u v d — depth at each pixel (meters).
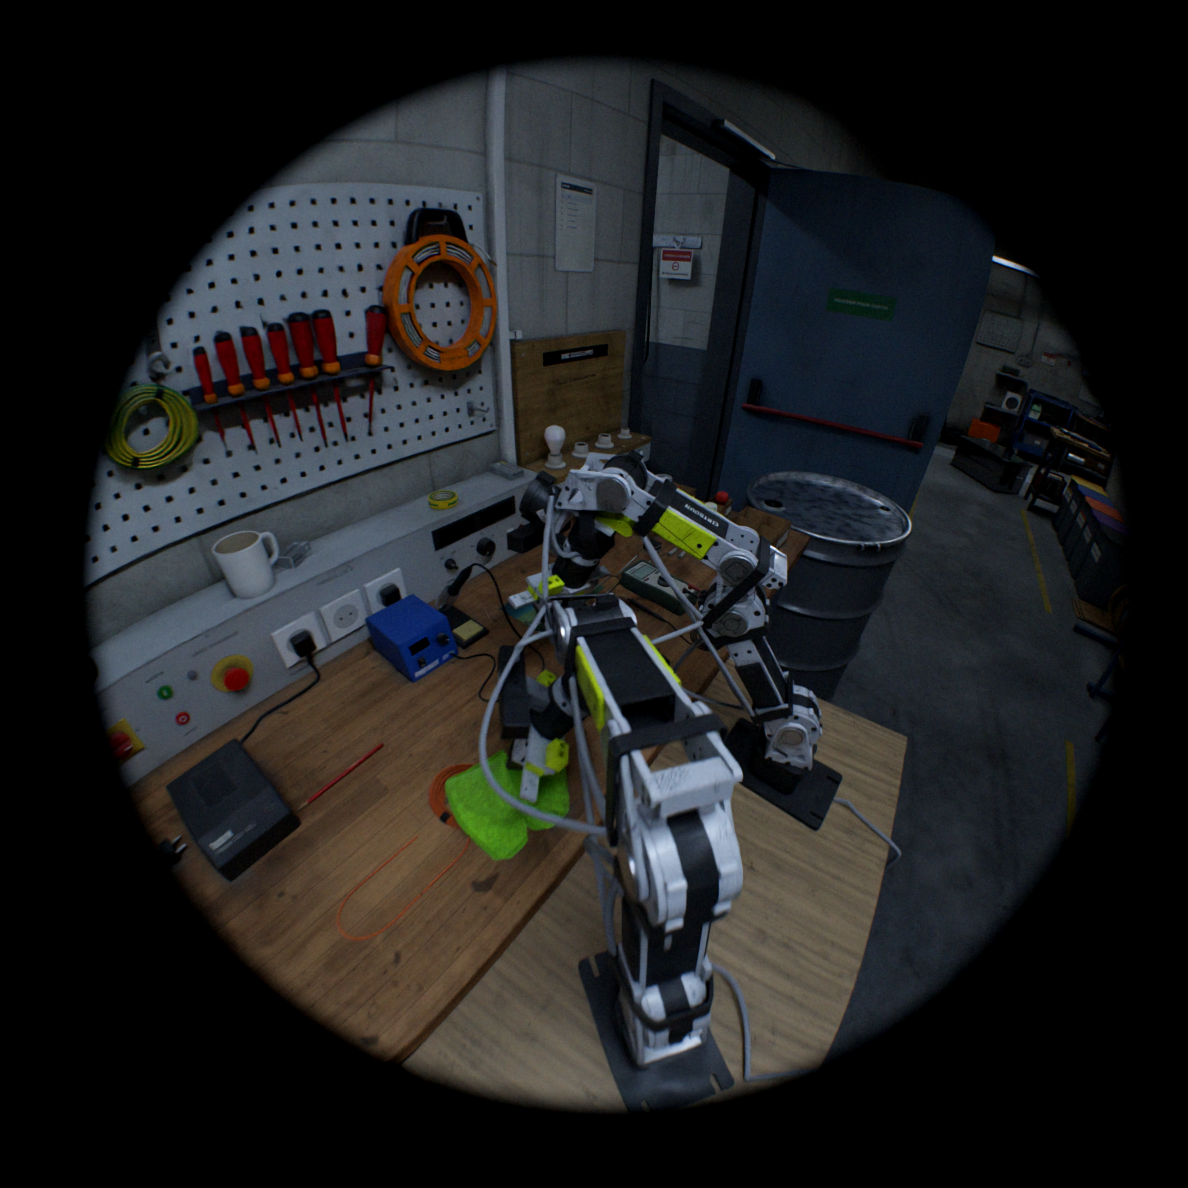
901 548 1.596
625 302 1.418
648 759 0.752
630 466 0.577
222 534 0.745
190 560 0.712
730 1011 0.505
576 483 0.575
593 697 0.380
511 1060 0.450
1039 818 1.529
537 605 0.689
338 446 0.856
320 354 0.760
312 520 0.880
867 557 1.517
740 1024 0.492
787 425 2.343
